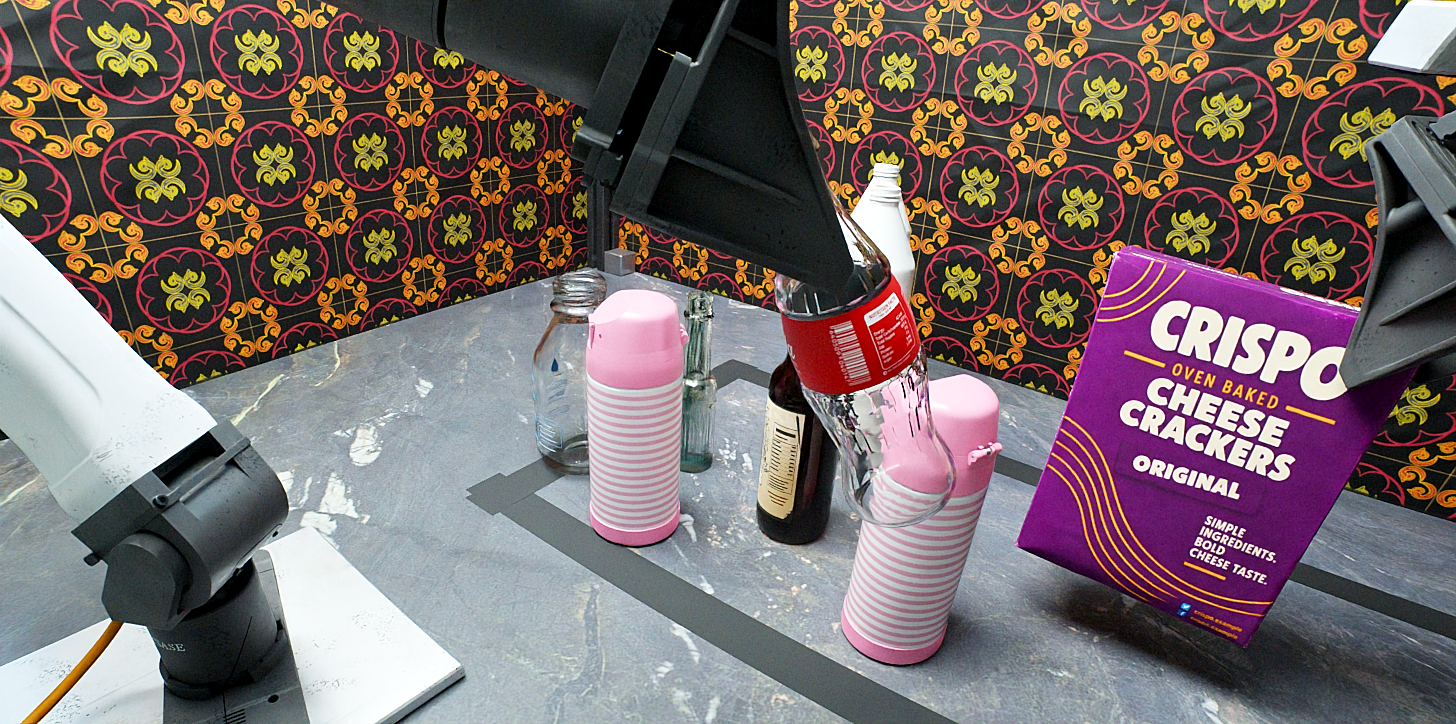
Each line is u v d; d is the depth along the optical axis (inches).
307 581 17.53
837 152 35.25
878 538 16.03
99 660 14.34
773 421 20.11
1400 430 24.02
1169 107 25.55
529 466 24.47
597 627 17.76
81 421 10.72
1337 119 22.36
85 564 17.61
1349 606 19.23
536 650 16.83
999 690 16.33
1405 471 24.30
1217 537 14.49
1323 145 22.84
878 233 22.46
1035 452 27.52
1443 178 9.84
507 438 26.11
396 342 33.66
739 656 17.17
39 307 10.77
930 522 15.07
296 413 26.54
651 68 8.65
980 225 32.10
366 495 22.05
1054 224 30.00
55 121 21.64
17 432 10.94
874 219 22.51
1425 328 10.66
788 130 8.39
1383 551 21.93
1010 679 16.66
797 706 15.80
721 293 42.78
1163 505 15.12
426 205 35.44
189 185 25.60
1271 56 22.92
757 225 8.86
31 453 11.06
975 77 29.88
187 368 27.61
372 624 16.44
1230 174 24.99
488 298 40.23
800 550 21.23
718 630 17.96
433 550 19.93
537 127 39.76
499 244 40.29
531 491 23.10
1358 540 22.48
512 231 40.78
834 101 34.38
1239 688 16.24
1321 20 21.78
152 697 13.62
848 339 9.84
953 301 34.17
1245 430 13.66
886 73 32.29
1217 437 14.06
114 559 11.21
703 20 8.34
